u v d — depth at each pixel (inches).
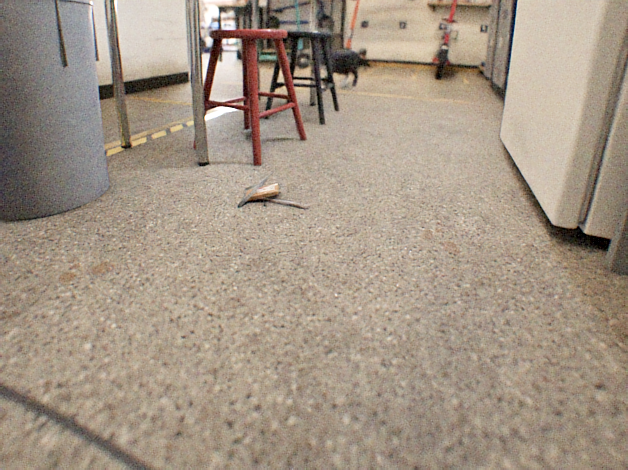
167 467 12.02
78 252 23.11
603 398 14.79
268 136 53.41
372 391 14.39
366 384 14.69
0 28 22.99
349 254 24.62
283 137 53.11
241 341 16.73
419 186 36.49
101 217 27.79
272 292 20.43
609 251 22.74
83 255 22.81
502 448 12.75
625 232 21.63
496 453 12.60
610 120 22.74
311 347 16.55
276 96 50.99
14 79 24.08
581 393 14.83
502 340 17.03
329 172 40.00
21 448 12.99
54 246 23.72
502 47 86.49
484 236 26.79
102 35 77.72
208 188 34.64
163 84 99.60
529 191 35.00
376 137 54.22
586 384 15.21
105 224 26.78
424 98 89.65
